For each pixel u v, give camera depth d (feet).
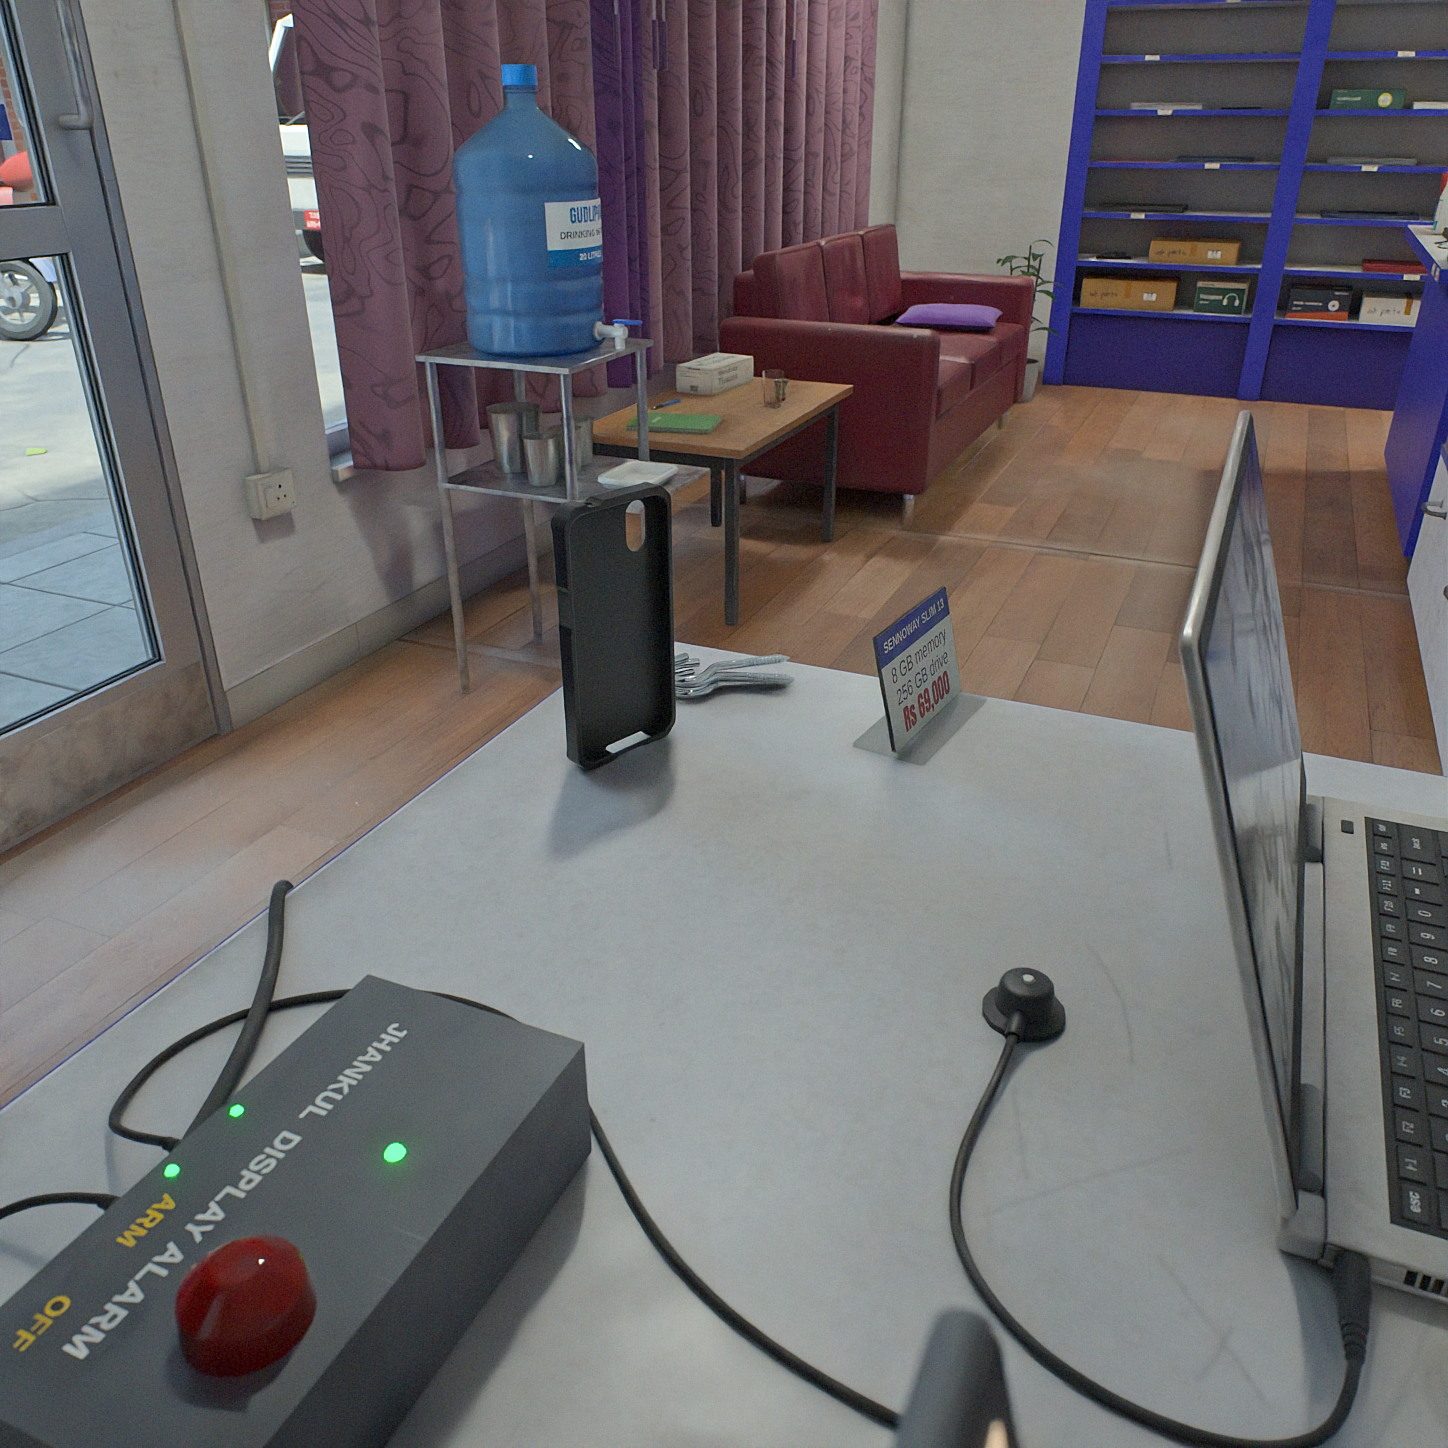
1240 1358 1.178
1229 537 1.365
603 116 9.947
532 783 2.189
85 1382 0.971
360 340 8.031
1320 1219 1.273
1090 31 16.349
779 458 12.250
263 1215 1.118
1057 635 9.597
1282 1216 1.280
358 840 2.019
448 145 8.134
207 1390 0.965
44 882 6.507
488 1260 1.210
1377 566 11.065
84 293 6.560
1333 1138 1.373
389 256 7.820
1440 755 7.260
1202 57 15.998
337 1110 1.236
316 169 7.611
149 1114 1.465
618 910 1.840
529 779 2.203
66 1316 1.024
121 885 6.482
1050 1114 1.465
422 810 2.104
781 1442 1.103
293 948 1.756
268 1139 1.201
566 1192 1.359
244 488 7.809
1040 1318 1.217
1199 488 13.371
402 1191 1.143
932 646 2.395
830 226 15.179
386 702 8.507
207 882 6.507
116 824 7.038
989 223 18.835
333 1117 1.227
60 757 6.949
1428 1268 1.218
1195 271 17.933
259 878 6.541
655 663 2.311
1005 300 15.078
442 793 2.157
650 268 11.080
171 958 5.921
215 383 7.440
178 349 7.142
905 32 18.170
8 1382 0.971
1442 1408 1.132
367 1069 1.287
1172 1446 1.100
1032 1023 1.586
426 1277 1.103
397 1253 1.081
